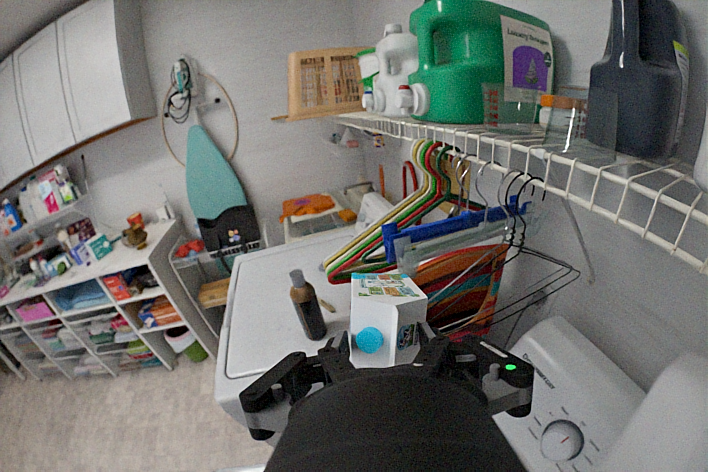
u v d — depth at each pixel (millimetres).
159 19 895
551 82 358
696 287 207
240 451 970
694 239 209
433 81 338
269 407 96
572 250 461
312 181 1729
